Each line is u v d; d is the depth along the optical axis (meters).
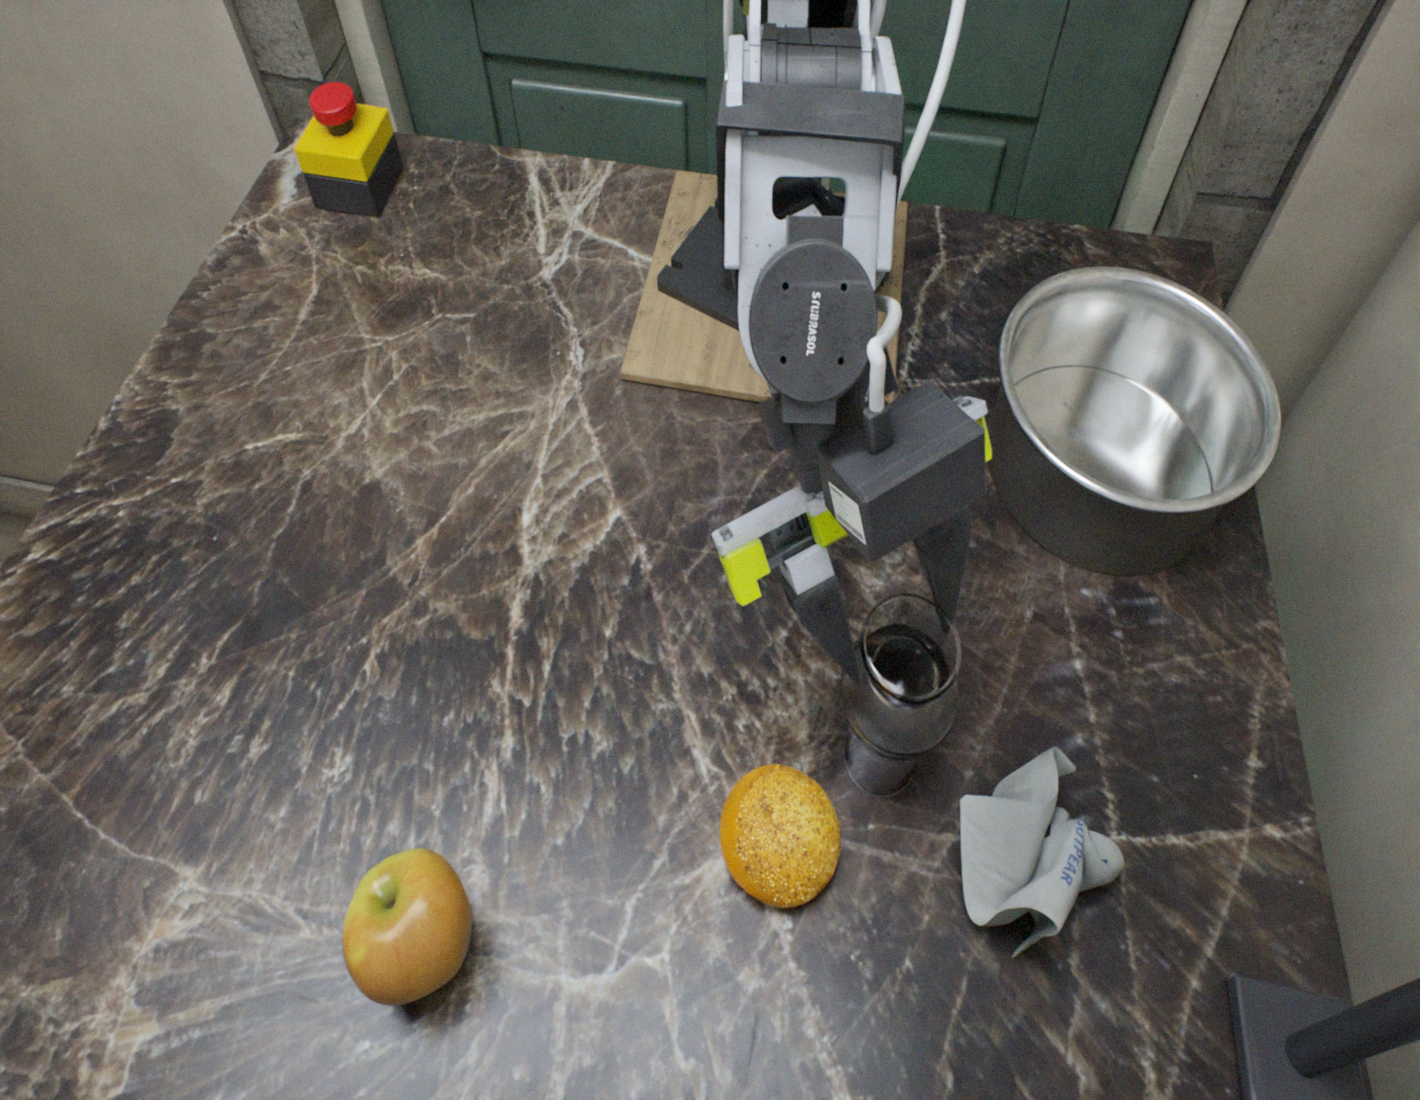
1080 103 0.887
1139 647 0.614
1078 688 0.599
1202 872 0.538
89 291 1.219
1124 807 0.558
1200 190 0.831
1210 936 0.520
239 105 0.959
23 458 1.561
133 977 0.515
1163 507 0.571
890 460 0.393
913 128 0.946
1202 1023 0.497
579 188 0.865
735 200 0.399
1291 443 0.962
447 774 0.573
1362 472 0.834
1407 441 0.778
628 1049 0.493
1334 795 0.819
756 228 0.406
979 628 0.622
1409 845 0.719
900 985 0.508
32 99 1.011
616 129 1.010
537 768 0.574
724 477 0.689
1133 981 0.508
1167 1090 0.481
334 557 0.656
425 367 0.749
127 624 0.629
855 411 0.450
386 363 0.752
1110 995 0.505
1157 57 0.845
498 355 0.755
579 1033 0.497
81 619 0.632
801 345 0.375
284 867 0.544
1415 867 0.710
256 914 0.531
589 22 0.928
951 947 0.518
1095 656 0.610
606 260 0.813
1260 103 0.769
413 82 1.016
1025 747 0.578
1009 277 0.798
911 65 0.894
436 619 0.629
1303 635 0.897
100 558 0.657
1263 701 0.593
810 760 0.575
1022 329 0.669
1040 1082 0.483
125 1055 0.495
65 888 0.540
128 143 1.026
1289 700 0.593
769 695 0.598
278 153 0.896
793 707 0.594
